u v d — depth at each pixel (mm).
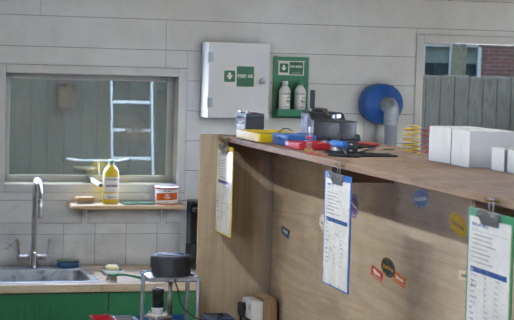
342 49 7417
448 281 3970
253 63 7151
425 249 4127
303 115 5478
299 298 5252
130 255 7203
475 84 14196
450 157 4208
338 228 4139
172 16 7183
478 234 3234
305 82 7373
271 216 5605
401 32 7492
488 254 3183
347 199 4069
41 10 7019
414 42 7514
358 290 4656
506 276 3097
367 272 4578
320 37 7384
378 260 4486
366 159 4301
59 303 6541
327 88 7411
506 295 3096
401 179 3724
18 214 7056
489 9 7606
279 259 5495
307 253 5166
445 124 14145
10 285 6470
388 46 7479
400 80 7508
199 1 7212
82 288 6551
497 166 3978
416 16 7507
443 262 4004
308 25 7363
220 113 7126
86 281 6610
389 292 4394
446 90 14124
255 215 5588
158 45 7175
